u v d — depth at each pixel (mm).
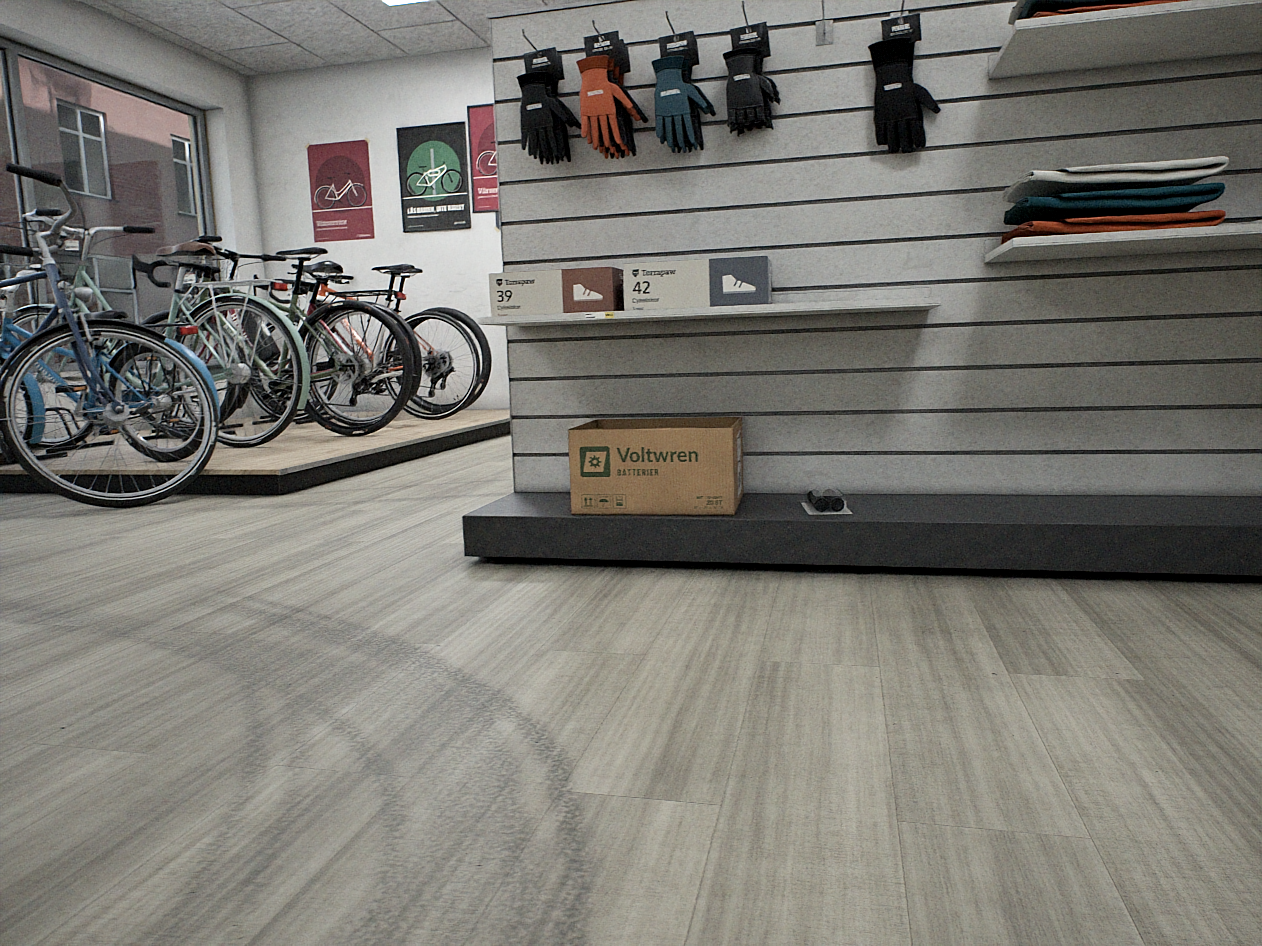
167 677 1403
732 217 2169
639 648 1465
